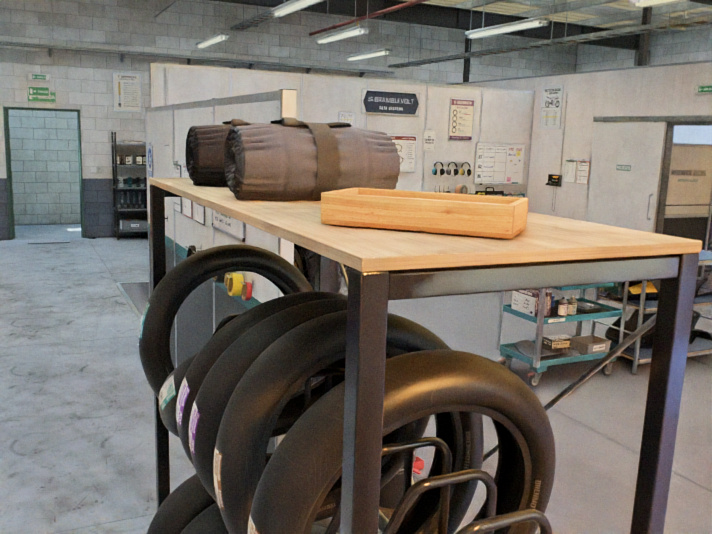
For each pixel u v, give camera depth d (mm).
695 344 6143
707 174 9121
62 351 5802
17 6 10809
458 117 10091
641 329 1203
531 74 15217
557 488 3777
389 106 9587
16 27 10856
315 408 1118
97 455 3975
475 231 1047
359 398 882
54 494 3532
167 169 5049
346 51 13284
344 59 13296
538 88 10529
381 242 974
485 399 1162
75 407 4648
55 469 3792
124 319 6850
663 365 1137
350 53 13326
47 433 4235
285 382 1320
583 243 1034
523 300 5467
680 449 4314
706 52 12711
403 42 13762
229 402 1349
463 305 7923
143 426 4389
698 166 9021
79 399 4788
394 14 11458
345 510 930
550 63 15384
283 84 8898
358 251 890
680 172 8897
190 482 2265
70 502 3462
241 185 1473
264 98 3040
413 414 1117
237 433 1297
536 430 1244
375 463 910
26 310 7054
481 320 7285
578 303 5738
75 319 6788
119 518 3336
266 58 12648
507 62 14894
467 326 7031
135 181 12055
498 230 1033
